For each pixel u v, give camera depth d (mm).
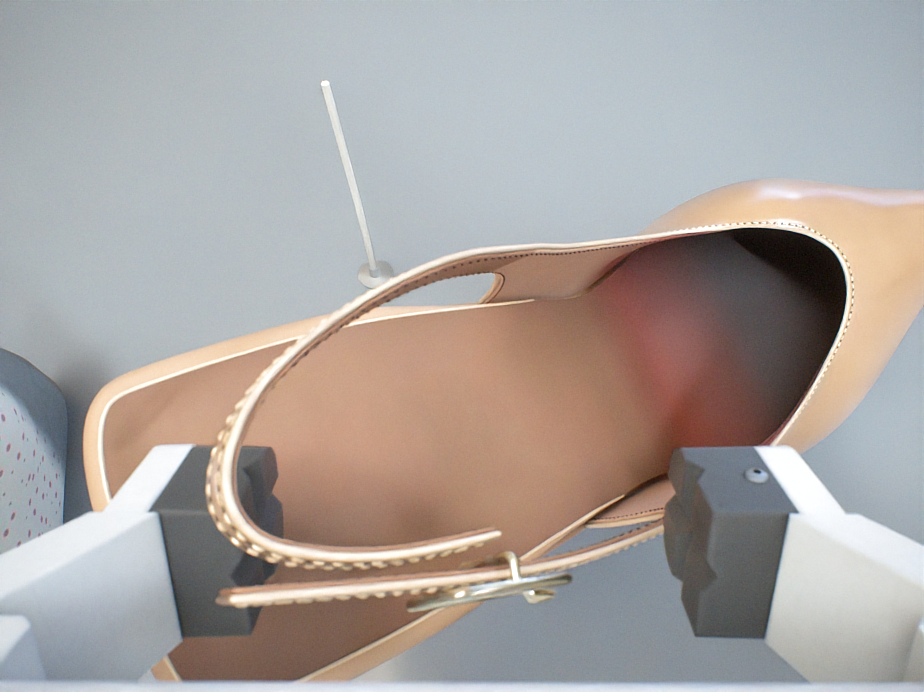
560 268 156
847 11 395
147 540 79
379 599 120
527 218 337
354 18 406
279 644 111
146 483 85
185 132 369
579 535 268
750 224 177
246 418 75
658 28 394
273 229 339
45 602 70
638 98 370
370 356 134
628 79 377
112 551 76
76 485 284
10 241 340
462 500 133
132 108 378
